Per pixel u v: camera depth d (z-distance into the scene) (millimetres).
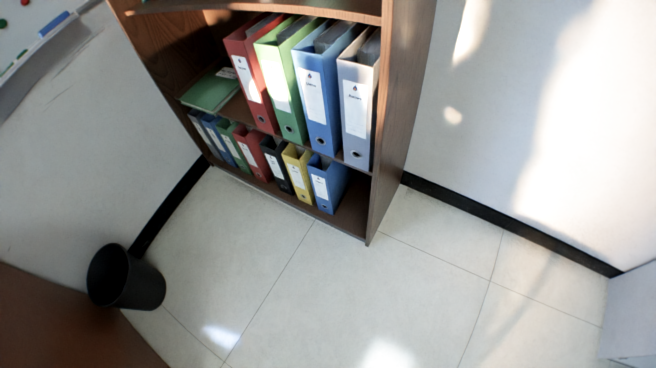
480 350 806
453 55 618
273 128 769
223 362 870
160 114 988
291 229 1155
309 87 543
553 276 898
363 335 900
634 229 586
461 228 1079
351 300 976
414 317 914
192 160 1265
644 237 568
